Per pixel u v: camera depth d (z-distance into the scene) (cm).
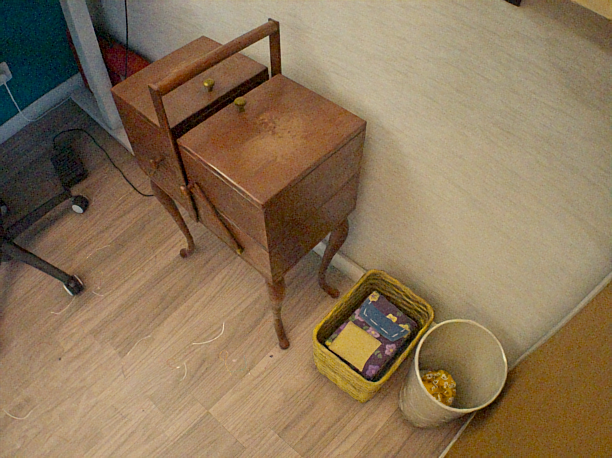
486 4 46.4
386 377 84.3
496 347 79.9
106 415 96.1
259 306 113.6
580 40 40.6
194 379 102.4
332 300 114.6
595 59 40.6
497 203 66.6
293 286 116.9
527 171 58.4
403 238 91.3
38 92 154.4
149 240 125.0
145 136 75.6
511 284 75.6
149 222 128.6
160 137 70.2
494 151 60.7
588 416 32.2
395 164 78.5
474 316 90.2
